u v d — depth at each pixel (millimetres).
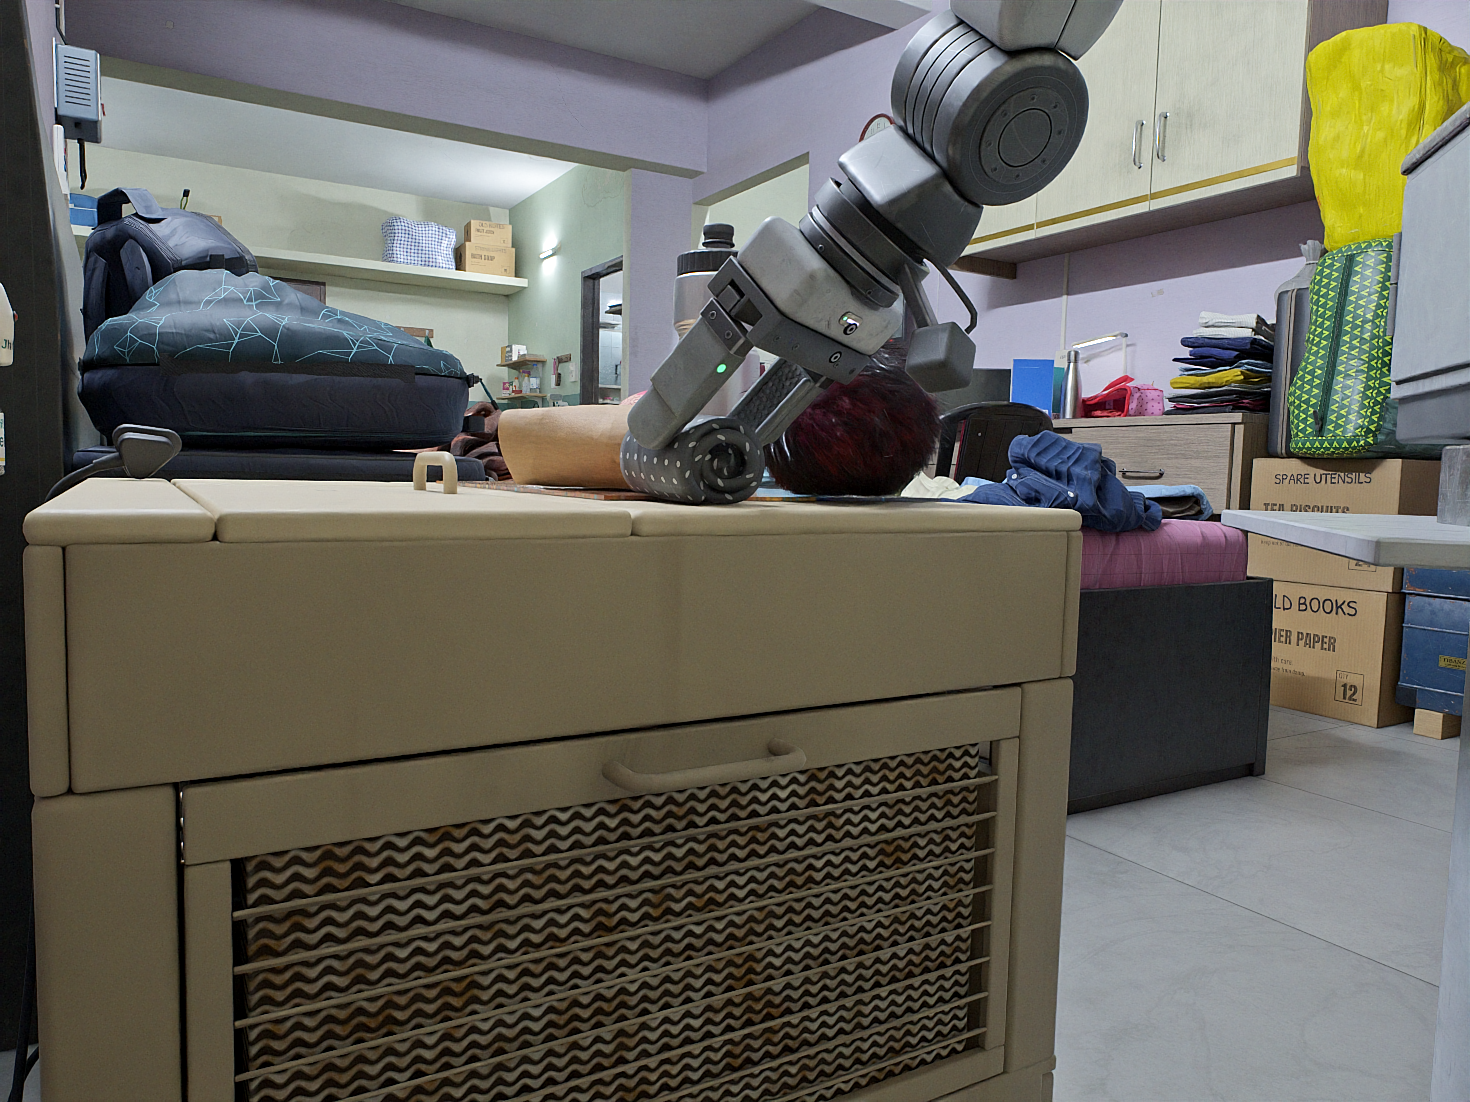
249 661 387
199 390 1031
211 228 1427
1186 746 1882
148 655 370
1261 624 1970
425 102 5416
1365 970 1218
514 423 684
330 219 8781
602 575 458
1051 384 3419
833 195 494
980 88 444
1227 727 1942
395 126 5573
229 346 1039
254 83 5003
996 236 3678
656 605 473
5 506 950
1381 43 2339
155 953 379
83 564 357
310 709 399
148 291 1085
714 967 517
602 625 460
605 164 6181
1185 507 2190
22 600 962
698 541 481
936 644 562
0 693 960
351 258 8379
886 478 623
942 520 557
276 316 1076
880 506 588
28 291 945
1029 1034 627
